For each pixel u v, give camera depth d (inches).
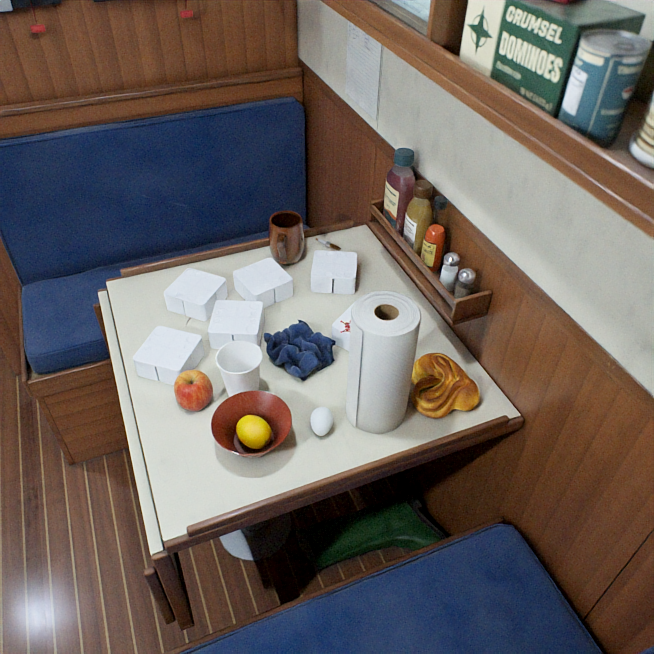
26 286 73.58
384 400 42.83
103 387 70.34
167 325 54.08
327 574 66.85
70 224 72.48
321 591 48.98
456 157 46.70
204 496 41.42
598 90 24.41
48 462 77.02
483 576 48.02
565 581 47.44
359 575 50.00
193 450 44.20
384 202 55.11
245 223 82.09
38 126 65.58
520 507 51.06
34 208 69.51
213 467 43.16
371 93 57.34
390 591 46.94
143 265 59.13
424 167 51.70
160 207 75.77
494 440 52.31
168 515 40.33
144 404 47.32
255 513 40.26
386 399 42.78
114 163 69.71
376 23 37.10
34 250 72.84
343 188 70.59
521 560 48.93
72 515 71.62
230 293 57.52
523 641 44.42
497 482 53.72
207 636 46.30
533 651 43.92
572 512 44.22
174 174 73.55
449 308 48.21
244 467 43.20
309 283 58.84
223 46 69.28
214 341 51.31
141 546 68.91
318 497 42.15
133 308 55.70
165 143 70.41
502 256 44.12
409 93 50.91
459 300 45.75
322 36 65.08
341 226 65.44
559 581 48.26
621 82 24.06
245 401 45.47
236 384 45.26
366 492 74.55
